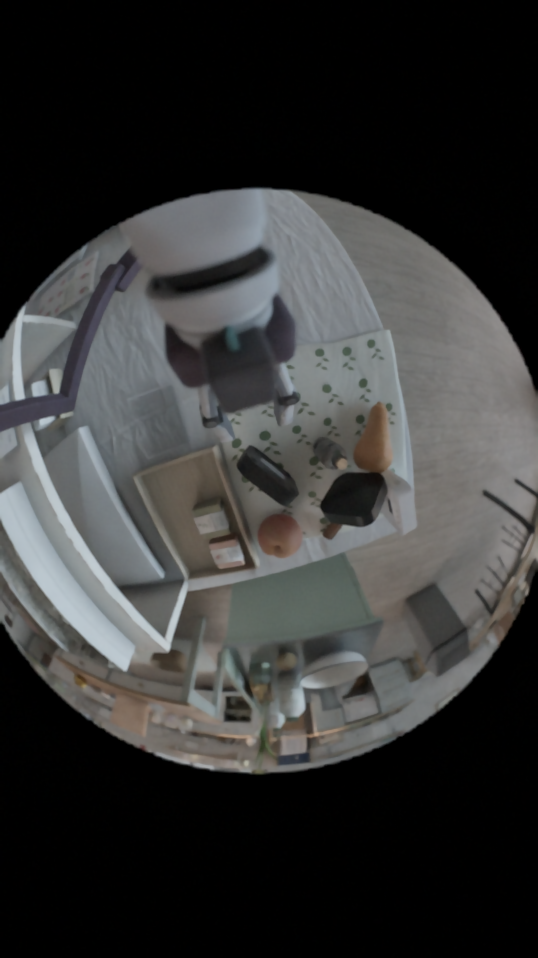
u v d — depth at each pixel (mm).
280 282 289
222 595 1485
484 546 1420
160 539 462
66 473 377
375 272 757
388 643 1865
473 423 1033
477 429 1045
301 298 300
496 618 826
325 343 327
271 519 394
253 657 543
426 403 1016
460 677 1293
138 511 438
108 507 403
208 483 409
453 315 782
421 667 1766
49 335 244
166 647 329
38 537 220
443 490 1203
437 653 948
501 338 725
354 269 268
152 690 925
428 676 1739
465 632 919
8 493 177
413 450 1115
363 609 576
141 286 280
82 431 353
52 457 364
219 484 410
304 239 247
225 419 162
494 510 1276
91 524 419
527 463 1104
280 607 653
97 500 398
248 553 463
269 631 572
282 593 709
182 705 840
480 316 714
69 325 272
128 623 296
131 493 424
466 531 1335
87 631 239
